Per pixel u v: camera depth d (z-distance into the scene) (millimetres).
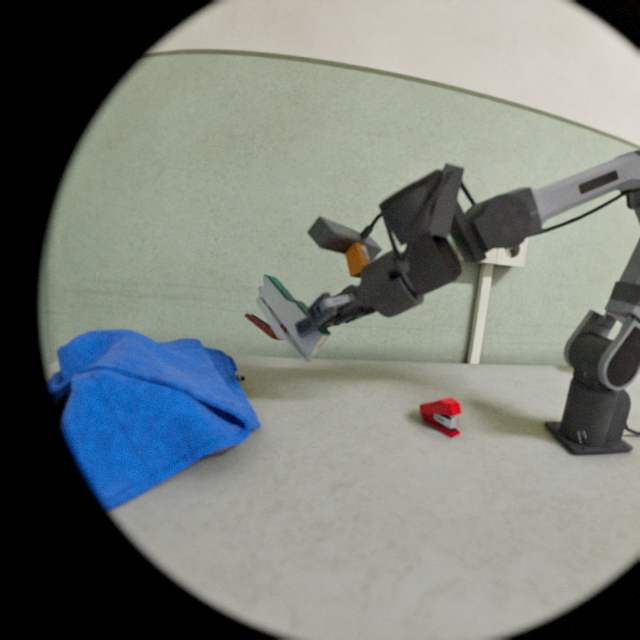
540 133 694
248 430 321
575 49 675
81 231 538
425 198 312
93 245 549
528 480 326
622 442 399
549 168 713
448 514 271
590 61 688
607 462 364
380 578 201
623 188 369
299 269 641
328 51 577
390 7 582
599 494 303
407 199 307
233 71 549
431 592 192
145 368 287
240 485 276
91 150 513
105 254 557
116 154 529
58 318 551
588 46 680
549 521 265
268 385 503
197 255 597
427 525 256
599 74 698
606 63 697
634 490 306
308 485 290
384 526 251
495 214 315
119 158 532
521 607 178
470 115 656
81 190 523
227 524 228
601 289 800
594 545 233
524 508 282
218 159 574
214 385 342
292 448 346
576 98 697
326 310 337
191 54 524
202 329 622
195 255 596
